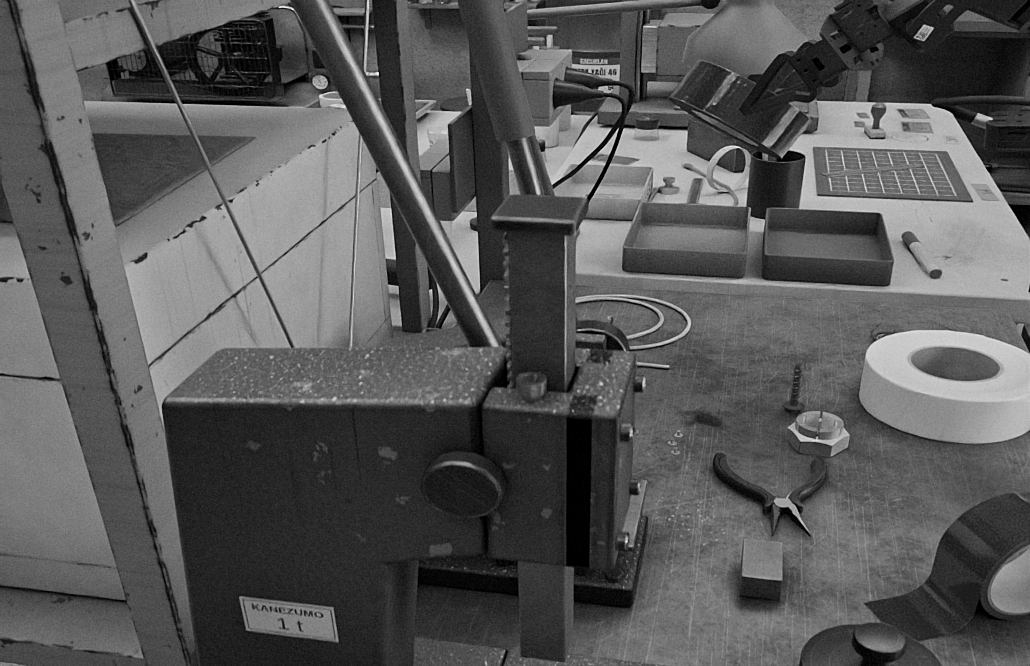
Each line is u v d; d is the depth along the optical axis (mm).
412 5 3969
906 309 1245
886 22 898
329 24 463
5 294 670
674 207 1512
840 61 876
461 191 1234
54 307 605
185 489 521
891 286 1310
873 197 1631
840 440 948
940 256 1402
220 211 794
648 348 1159
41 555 797
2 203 802
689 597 775
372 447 483
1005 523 720
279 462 499
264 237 871
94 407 640
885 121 2080
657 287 1357
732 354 1142
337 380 494
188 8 670
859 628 648
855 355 1135
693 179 1728
